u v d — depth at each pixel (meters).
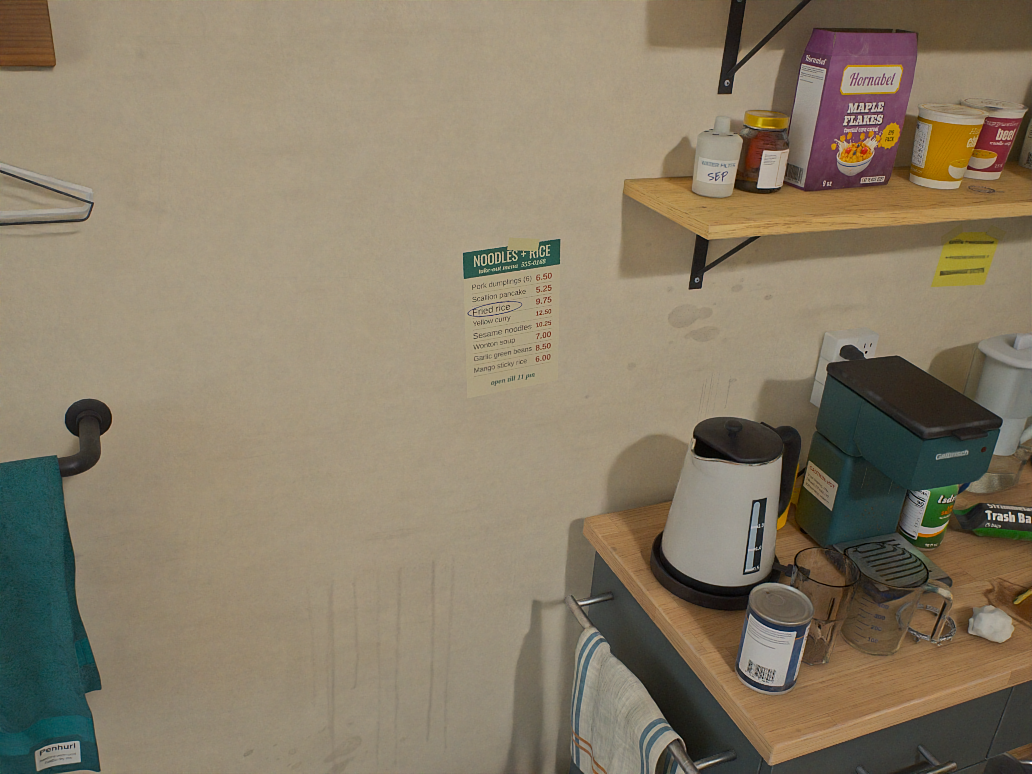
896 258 1.560
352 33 1.078
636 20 1.205
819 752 1.153
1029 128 1.507
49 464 1.030
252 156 1.092
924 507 1.409
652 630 1.354
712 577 1.283
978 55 1.445
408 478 1.368
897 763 1.238
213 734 1.428
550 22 1.162
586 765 1.426
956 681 1.195
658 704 1.365
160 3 0.991
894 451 1.252
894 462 1.254
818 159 1.277
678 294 1.416
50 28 0.947
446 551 1.453
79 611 1.253
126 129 1.029
